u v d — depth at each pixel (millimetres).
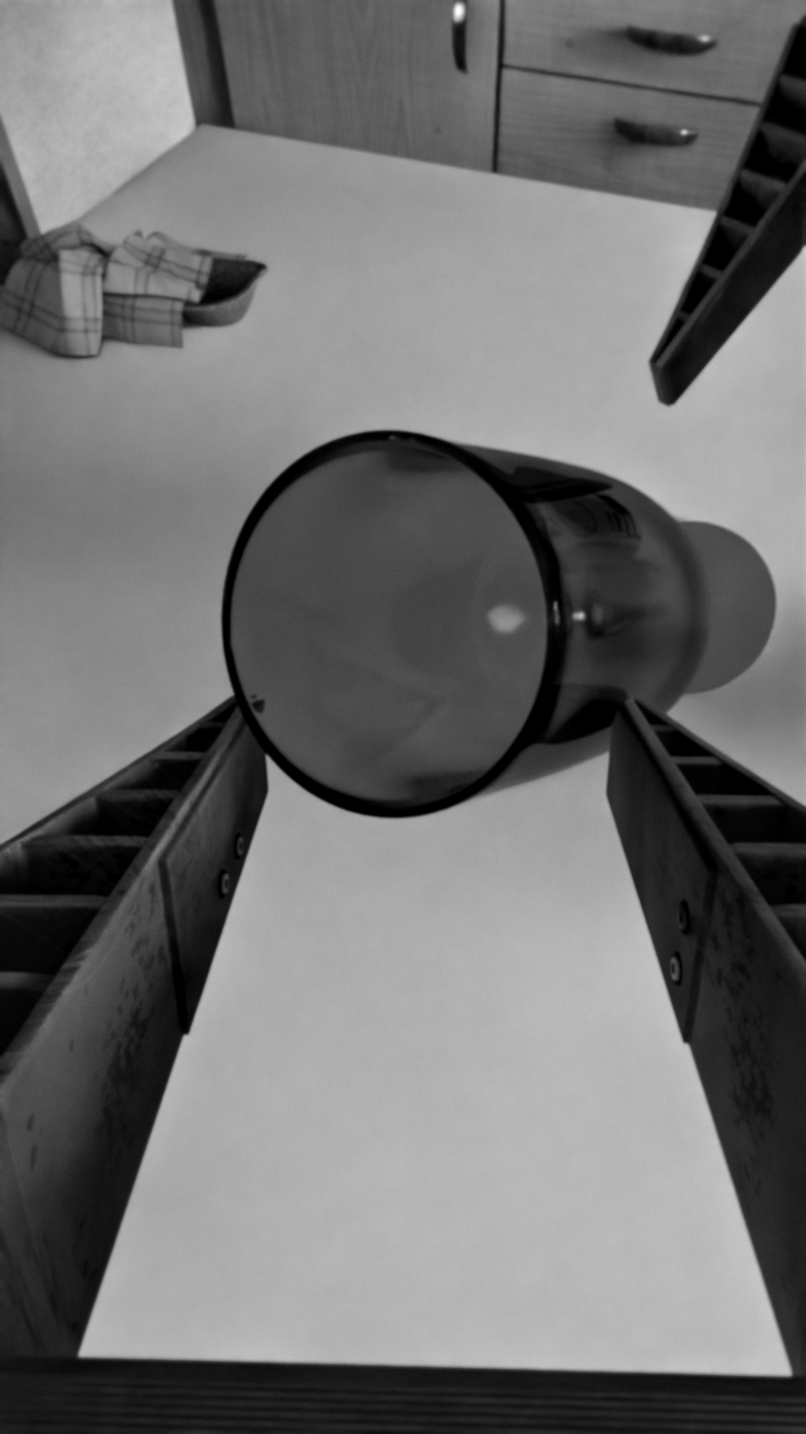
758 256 229
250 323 855
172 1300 401
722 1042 92
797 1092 73
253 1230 416
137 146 1881
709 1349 386
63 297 799
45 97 1640
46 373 815
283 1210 420
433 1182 426
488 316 853
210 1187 427
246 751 134
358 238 944
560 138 1699
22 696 600
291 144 1079
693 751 126
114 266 804
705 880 95
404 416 766
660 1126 438
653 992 476
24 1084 65
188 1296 402
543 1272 404
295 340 837
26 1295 65
